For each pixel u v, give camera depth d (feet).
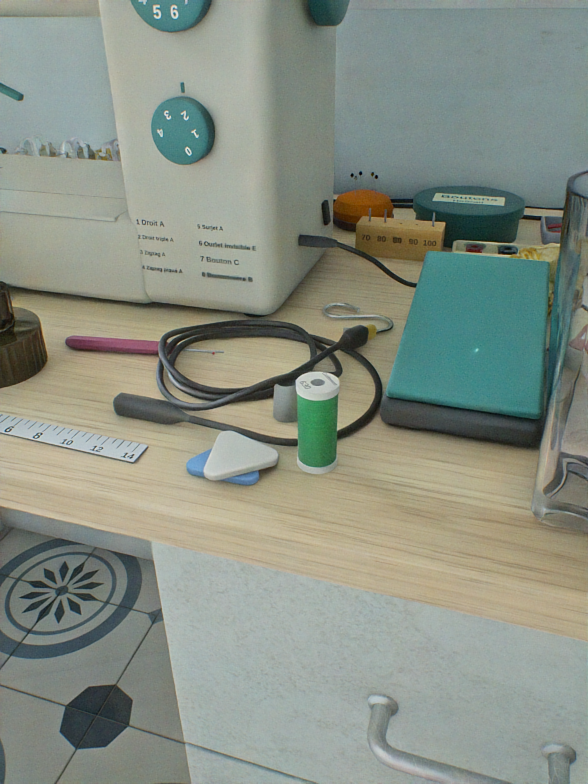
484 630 1.082
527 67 2.347
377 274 1.954
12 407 1.348
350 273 1.963
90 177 1.988
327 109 1.794
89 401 1.365
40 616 3.953
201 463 1.154
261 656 1.300
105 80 2.842
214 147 1.463
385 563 0.984
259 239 1.544
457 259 1.504
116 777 3.136
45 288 1.809
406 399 1.221
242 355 1.529
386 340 1.586
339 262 2.043
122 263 1.689
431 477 1.140
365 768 1.385
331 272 1.972
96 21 2.728
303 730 1.384
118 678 3.590
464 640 1.107
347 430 1.242
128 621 3.913
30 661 3.687
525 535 1.017
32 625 3.895
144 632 3.844
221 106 1.413
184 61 1.390
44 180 1.962
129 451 1.207
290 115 1.513
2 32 2.875
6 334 1.401
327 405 1.083
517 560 0.973
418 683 1.198
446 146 2.559
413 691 1.213
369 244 2.068
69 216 1.667
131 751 3.243
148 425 1.287
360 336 1.501
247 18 1.311
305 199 1.722
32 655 3.720
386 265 2.016
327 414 1.093
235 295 1.636
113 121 2.924
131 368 1.482
